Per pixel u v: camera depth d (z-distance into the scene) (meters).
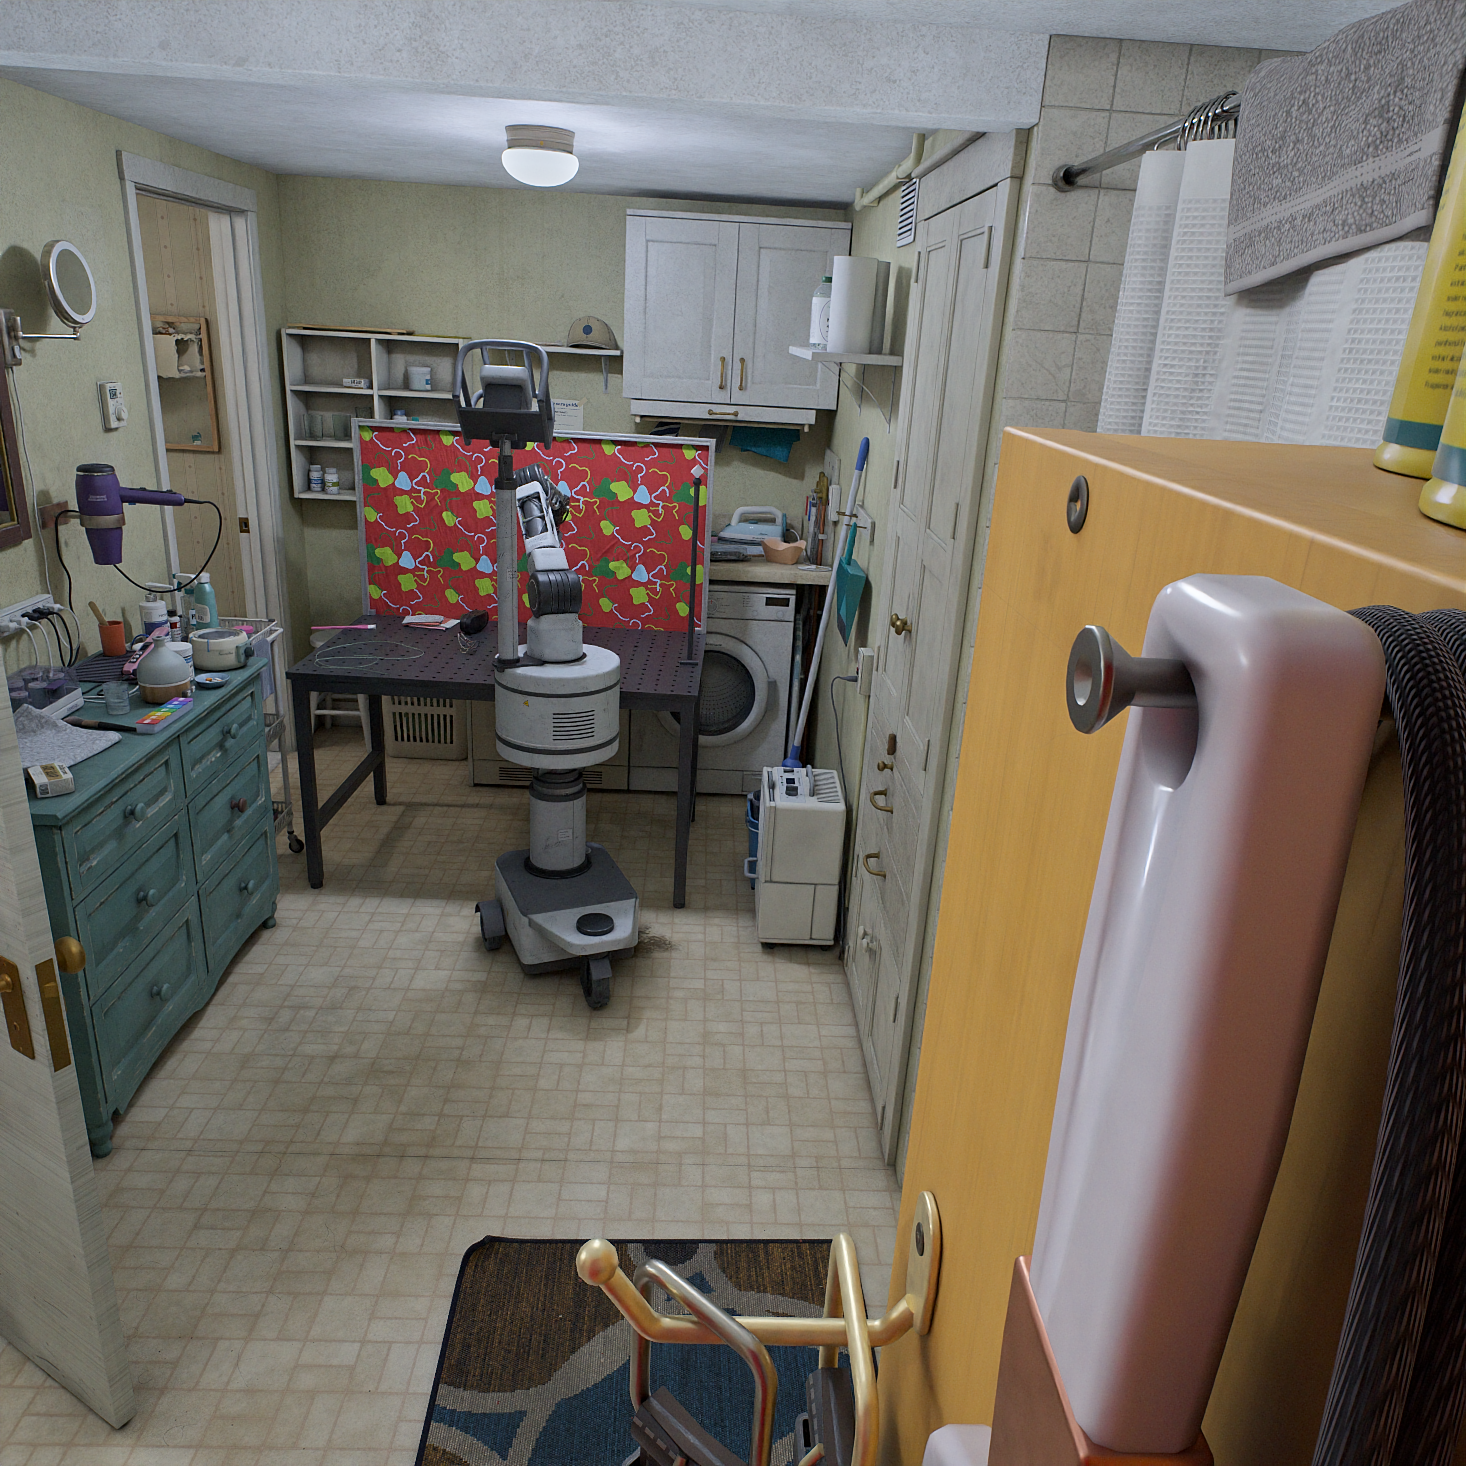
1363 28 0.916
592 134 2.849
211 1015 2.876
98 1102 2.317
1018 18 1.614
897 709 2.595
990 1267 0.209
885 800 2.700
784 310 4.066
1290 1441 0.107
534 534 3.073
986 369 1.911
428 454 3.752
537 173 2.802
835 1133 2.585
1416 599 0.094
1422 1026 0.076
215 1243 2.184
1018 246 1.812
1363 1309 0.080
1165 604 0.088
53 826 2.103
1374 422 0.912
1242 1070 0.083
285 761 3.633
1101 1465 0.097
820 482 4.285
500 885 3.213
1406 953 0.077
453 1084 2.673
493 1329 2.022
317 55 1.669
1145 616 0.150
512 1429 1.843
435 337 4.199
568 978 3.130
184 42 1.659
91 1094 2.310
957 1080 0.240
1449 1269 0.080
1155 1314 0.092
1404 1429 0.083
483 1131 2.526
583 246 4.267
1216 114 1.200
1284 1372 0.109
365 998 2.985
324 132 3.081
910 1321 0.261
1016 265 1.818
